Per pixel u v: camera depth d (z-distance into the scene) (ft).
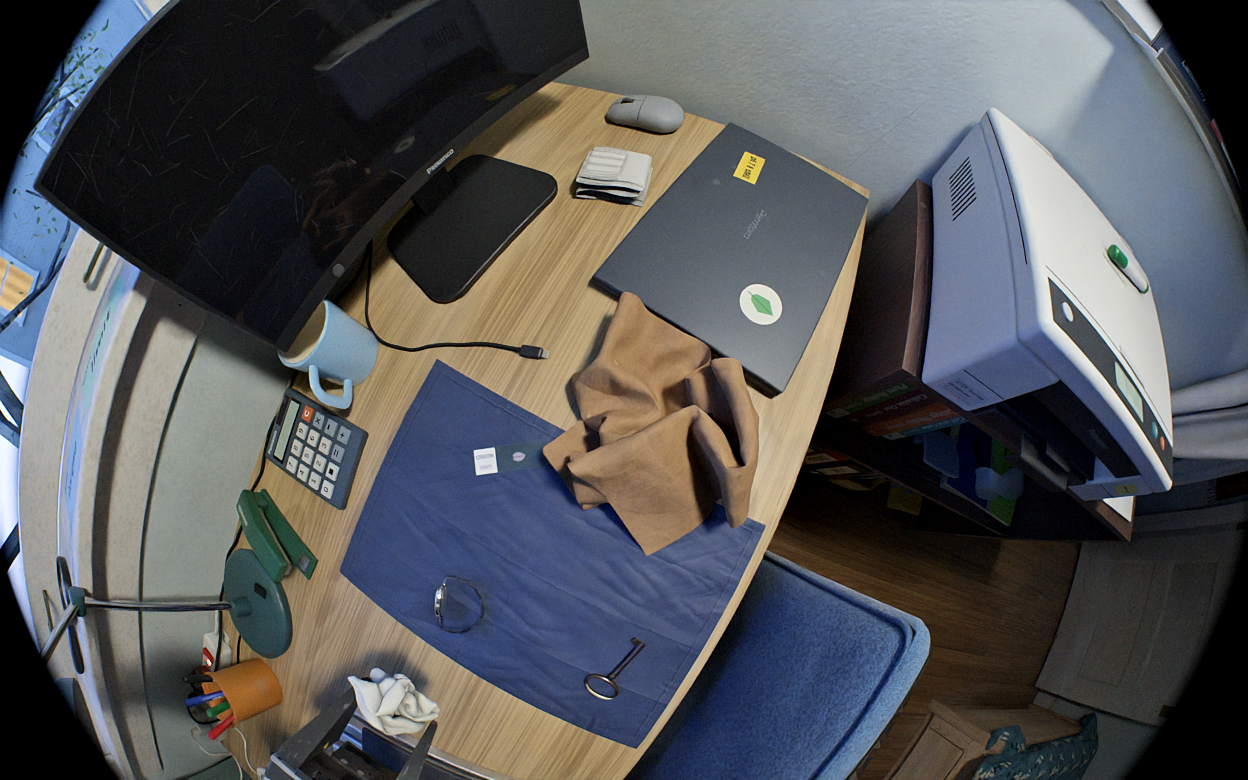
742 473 0.836
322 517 1.093
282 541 1.035
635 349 1.151
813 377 1.198
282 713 0.812
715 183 1.334
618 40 1.373
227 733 0.670
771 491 1.104
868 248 1.661
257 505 0.997
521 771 0.835
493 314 1.284
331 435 1.123
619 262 1.241
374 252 1.388
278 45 0.389
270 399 1.224
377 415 1.195
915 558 3.103
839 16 0.833
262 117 0.479
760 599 1.172
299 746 0.343
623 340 1.087
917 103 0.969
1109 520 0.745
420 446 1.159
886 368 1.101
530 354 1.216
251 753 0.672
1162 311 0.541
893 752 2.354
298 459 1.101
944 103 0.885
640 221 1.286
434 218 1.371
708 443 0.898
